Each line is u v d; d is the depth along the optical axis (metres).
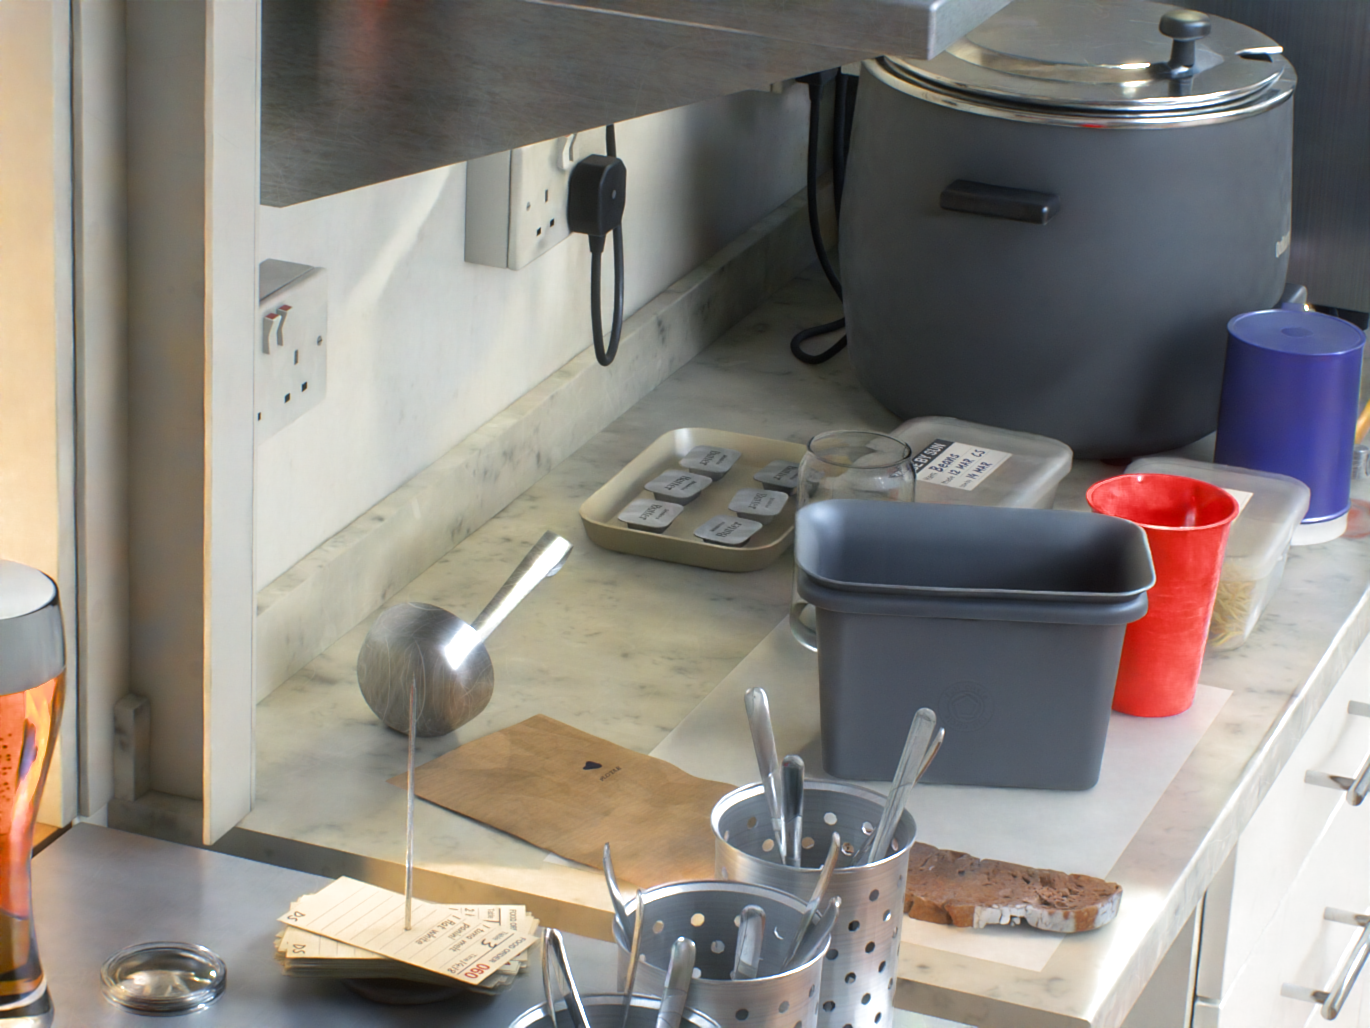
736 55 2.225
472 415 2.773
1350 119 3.166
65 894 2.237
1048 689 2.389
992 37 2.909
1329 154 3.182
